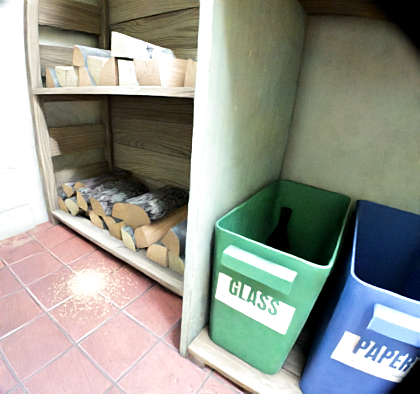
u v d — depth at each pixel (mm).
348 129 661
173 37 870
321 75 657
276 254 387
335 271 628
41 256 915
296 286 383
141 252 852
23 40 842
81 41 1033
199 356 547
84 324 655
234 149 457
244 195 576
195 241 435
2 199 966
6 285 757
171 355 589
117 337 626
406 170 601
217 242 459
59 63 940
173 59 578
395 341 309
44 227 1113
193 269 462
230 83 376
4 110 875
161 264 792
